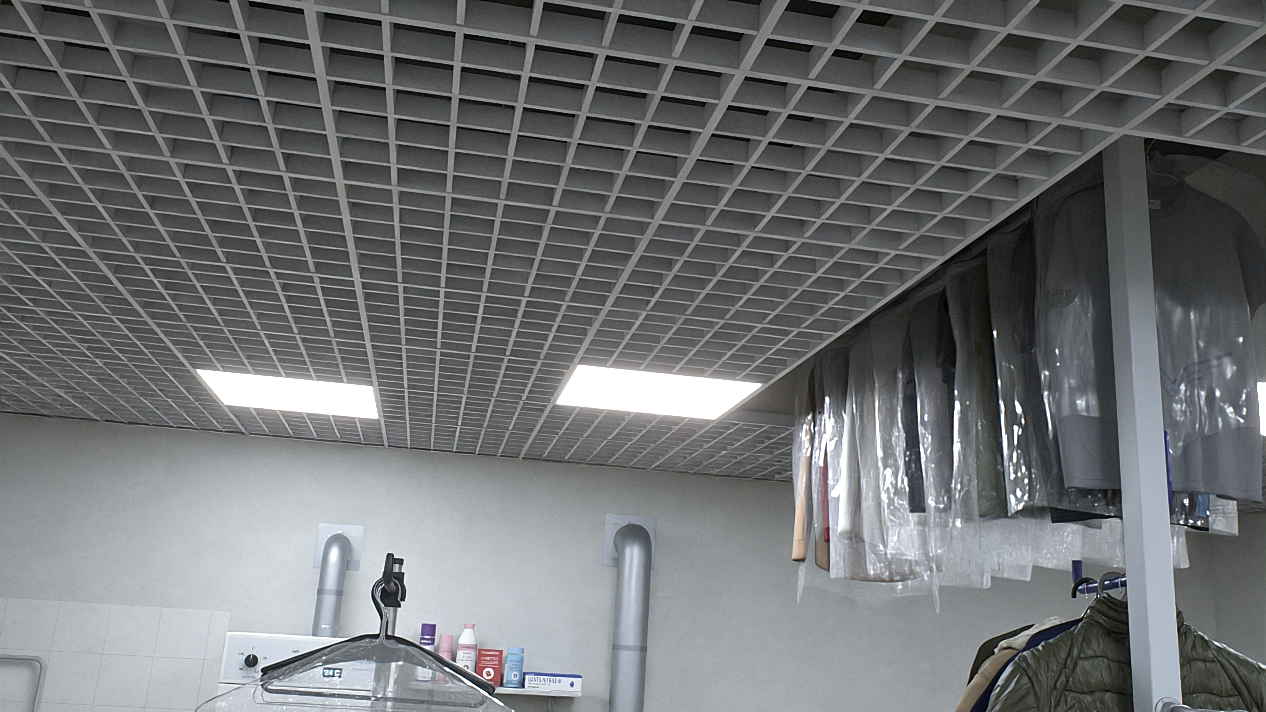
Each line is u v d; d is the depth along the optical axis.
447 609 4.847
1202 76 1.514
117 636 4.570
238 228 2.384
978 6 1.433
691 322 2.849
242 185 2.104
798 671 5.073
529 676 4.661
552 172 2.017
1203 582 5.578
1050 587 5.413
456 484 4.990
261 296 2.854
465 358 3.323
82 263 2.692
